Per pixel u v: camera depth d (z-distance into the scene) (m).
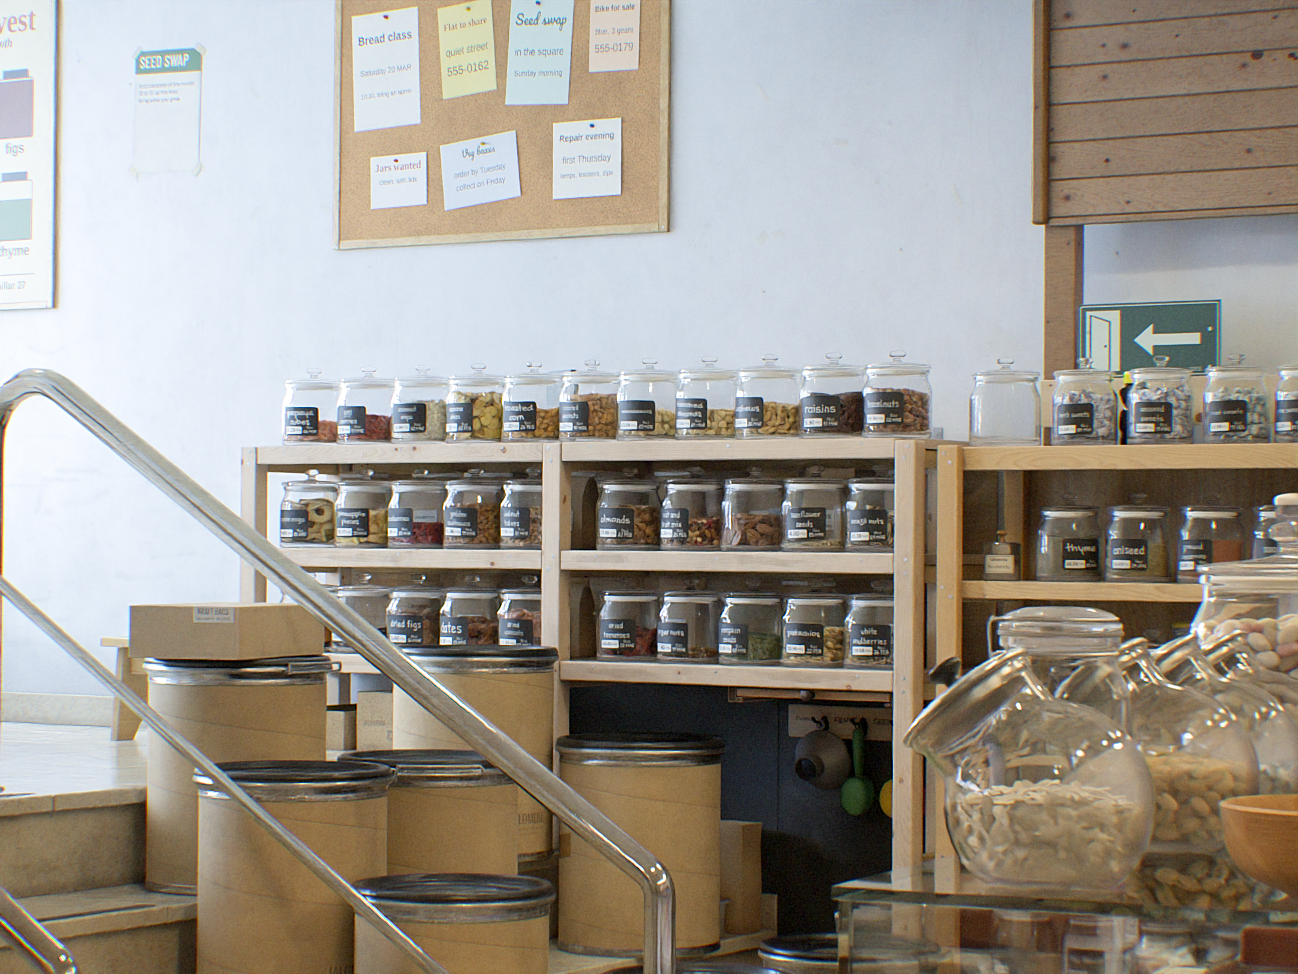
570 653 6.818
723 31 6.823
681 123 6.876
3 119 7.943
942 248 6.530
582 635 6.815
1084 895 6.298
